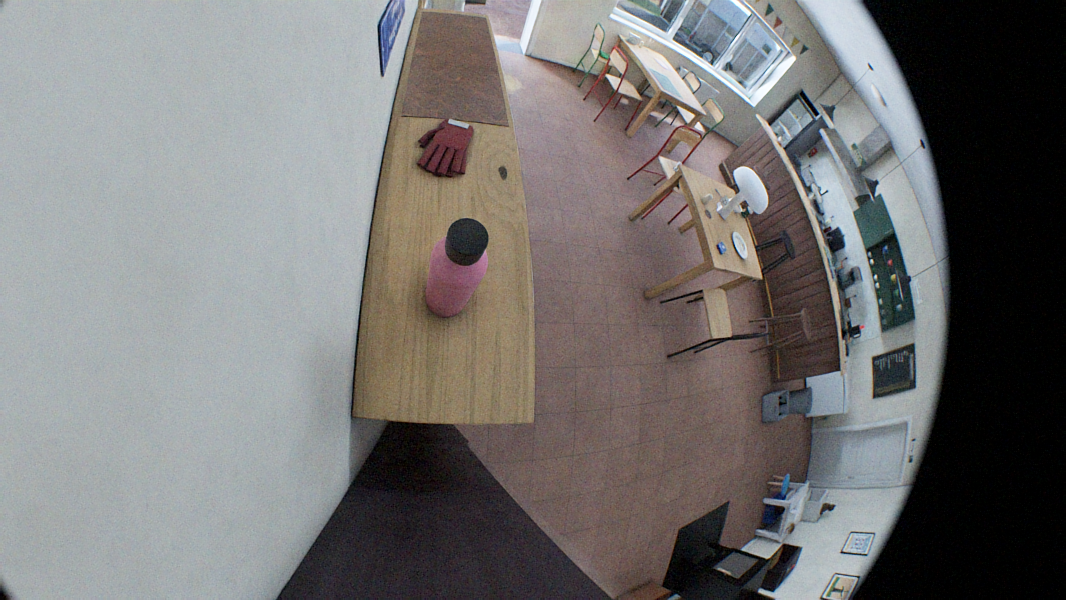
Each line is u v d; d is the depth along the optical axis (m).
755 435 1.604
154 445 0.074
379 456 0.661
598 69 2.813
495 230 0.578
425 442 0.870
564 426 1.675
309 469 0.259
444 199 0.593
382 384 0.482
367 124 0.434
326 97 0.240
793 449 1.486
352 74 0.304
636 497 1.507
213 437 0.117
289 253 0.217
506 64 2.755
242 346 0.154
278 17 0.120
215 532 0.097
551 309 1.901
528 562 0.214
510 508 0.366
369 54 0.361
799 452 1.454
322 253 0.299
